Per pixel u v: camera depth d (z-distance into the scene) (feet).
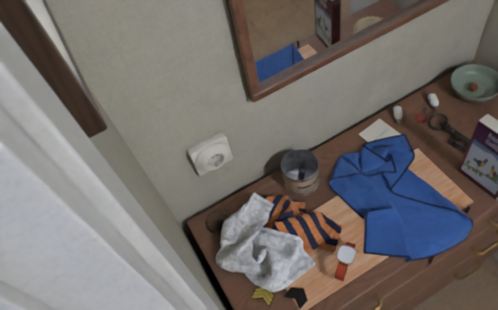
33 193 0.565
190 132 2.882
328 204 3.404
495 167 3.058
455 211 3.188
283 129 3.393
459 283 5.485
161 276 1.075
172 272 1.089
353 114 3.765
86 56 2.132
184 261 2.062
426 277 3.847
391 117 3.815
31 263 0.657
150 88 2.464
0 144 0.493
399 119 3.738
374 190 3.386
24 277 0.671
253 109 3.045
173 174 3.092
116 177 0.976
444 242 3.137
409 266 3.196
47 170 0.613
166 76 2.463
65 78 0.969
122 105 2.447
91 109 1.061
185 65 2.478
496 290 5.382
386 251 3.129
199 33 2.375
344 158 3.627
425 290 4.305
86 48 2.103
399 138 3.674
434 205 3.269
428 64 3.824
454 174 3.424
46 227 0.620
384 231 3.216
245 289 3.122
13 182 0.536
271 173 3.751
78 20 1.990
